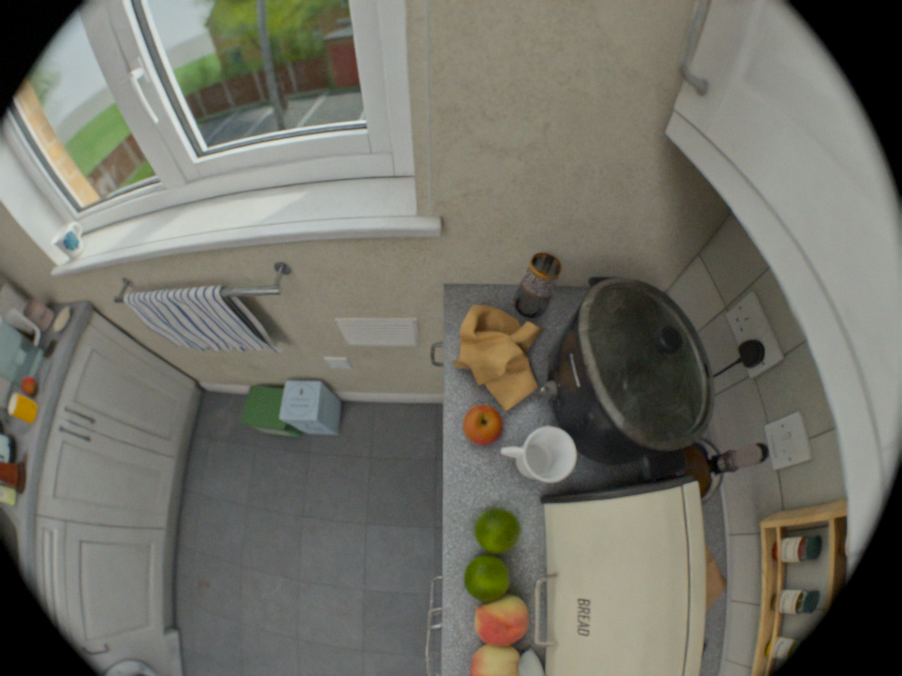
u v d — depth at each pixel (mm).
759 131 150
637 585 272
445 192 484
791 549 207
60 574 349
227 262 619
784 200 145
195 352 1069
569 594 329
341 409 1460
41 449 453
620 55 263
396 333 881
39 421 472
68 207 513
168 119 415
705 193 423
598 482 474
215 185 569
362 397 1426
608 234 544
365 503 1239
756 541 309
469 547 430
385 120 495
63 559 393
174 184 544
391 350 1006
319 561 1097
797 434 281
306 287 710
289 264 636
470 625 362
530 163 428
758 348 374
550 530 415
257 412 1244
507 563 414
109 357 822
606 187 451
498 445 516
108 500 704
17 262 474
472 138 397
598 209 494
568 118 356
